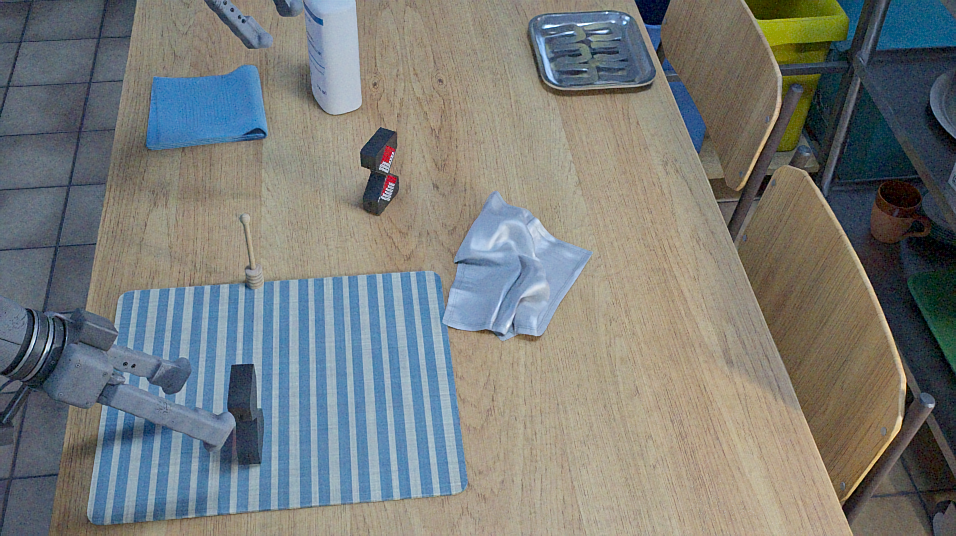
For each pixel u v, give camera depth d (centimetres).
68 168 267.3
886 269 219.8
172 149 156.2
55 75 293.5
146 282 138.1
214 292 136.5
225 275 139.2
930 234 224.4
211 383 126.6
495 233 141.0
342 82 158.6
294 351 130.2
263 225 145.7
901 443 120.9
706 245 144.7
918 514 204.0
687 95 243.1
